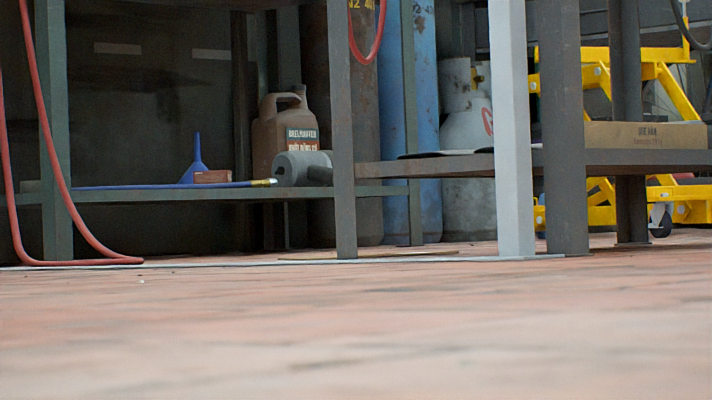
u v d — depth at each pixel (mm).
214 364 790
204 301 1526
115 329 1122
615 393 587
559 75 2674
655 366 684
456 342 878
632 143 2856
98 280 2432
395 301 1375
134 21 5034
